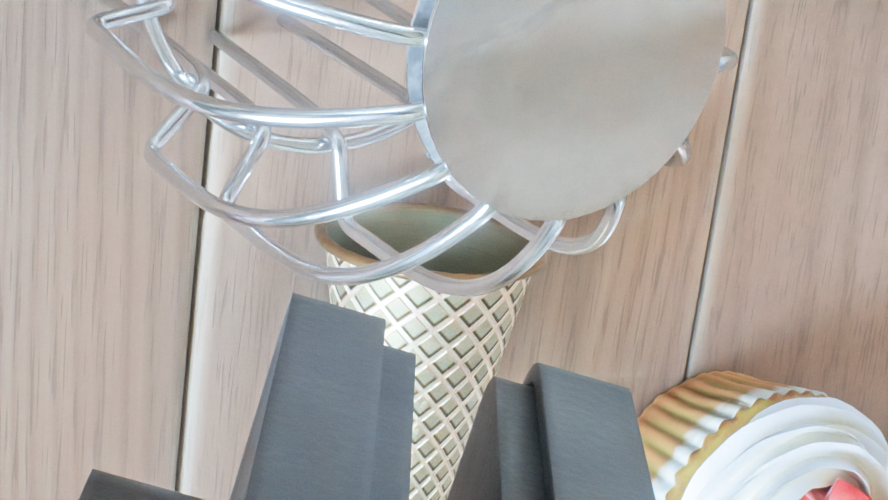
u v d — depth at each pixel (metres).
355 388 0.090
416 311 0.355
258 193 0.373
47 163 0.347
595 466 0.089
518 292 0.364
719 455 0.422
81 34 0.342
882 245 0.476
